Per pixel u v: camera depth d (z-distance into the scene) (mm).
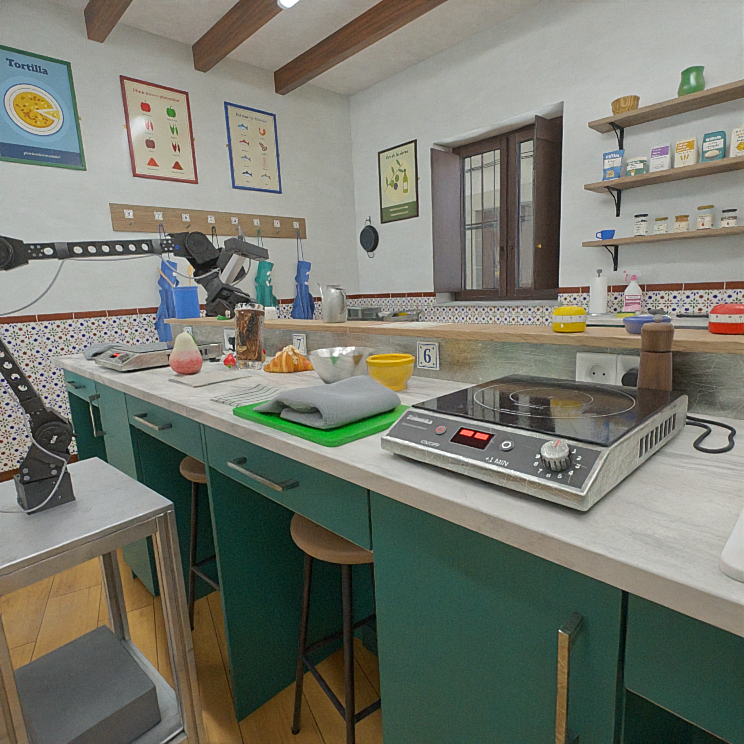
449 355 1188
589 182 3061
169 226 3416
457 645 625
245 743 1209
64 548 863
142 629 1644
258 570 1263
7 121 2735
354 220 4665
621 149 2893
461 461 582
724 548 402
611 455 509
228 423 934
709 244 2660
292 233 4153
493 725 602
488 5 3101
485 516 513
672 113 2645
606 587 463
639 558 413
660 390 733
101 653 1205
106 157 3111
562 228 3233
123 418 1588
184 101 3414
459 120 3665
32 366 2936
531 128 3539
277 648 1335
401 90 4016
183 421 1200
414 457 641
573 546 444
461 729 646
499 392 772
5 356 957
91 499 1047
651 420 602
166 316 3402
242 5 2902
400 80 4006
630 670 460
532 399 717
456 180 3975
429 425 663
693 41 2564
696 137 2539
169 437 1294
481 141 3849
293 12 3070
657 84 2712
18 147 2781
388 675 746
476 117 3558
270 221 3988
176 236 1107
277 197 4035
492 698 595
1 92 2703
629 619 452
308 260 4326
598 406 661
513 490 559
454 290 4105
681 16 2584
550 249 3375
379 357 1176
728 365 777
